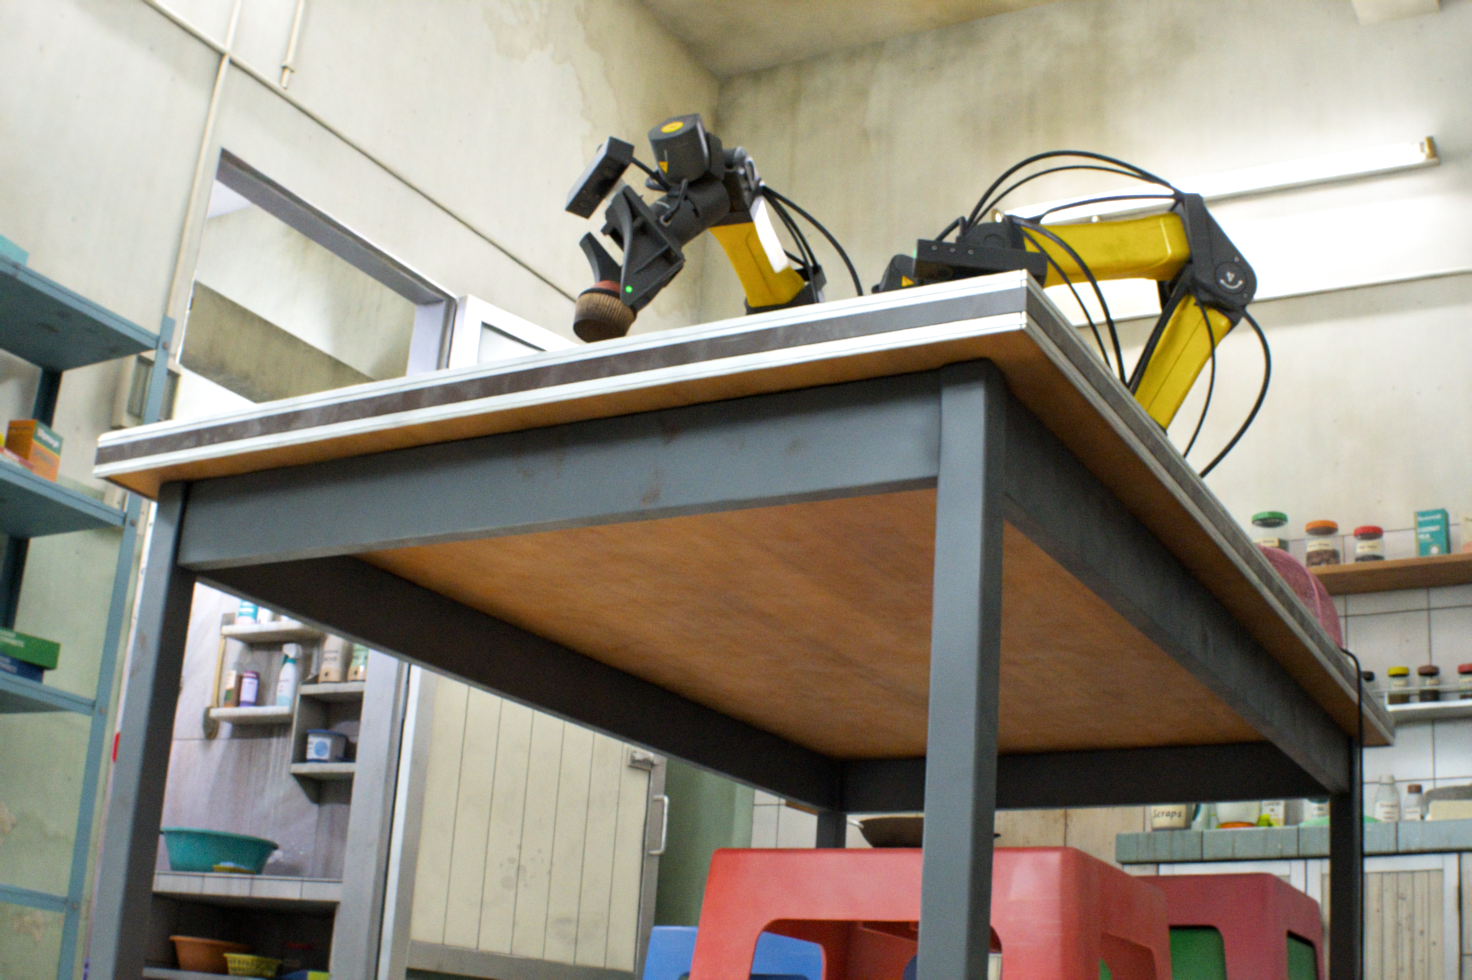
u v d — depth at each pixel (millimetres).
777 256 2052
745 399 1137
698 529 1418
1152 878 1681
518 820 4060
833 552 1453
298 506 1312
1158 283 1843
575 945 4130
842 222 5112
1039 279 1617
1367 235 4290
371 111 4007
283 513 1318
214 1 3570
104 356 3003
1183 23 4747
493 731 4048
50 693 2648
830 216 5140
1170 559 1386
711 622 1698
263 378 5341
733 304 5216
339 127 3902
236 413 1312
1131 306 4564
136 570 3262
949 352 1050
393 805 3848
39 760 3006
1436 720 3840
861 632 1697
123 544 2812
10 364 3034
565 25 4768
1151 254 1769
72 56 3212
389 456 1280
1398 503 4048
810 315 1076
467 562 1556
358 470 1292
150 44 3398
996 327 1008
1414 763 3836
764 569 1514
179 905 5215
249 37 3659
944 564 1022
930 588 1536
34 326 2888
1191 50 4709
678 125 1857
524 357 1182
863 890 1172
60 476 3118
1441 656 3879
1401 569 3820
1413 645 3920
